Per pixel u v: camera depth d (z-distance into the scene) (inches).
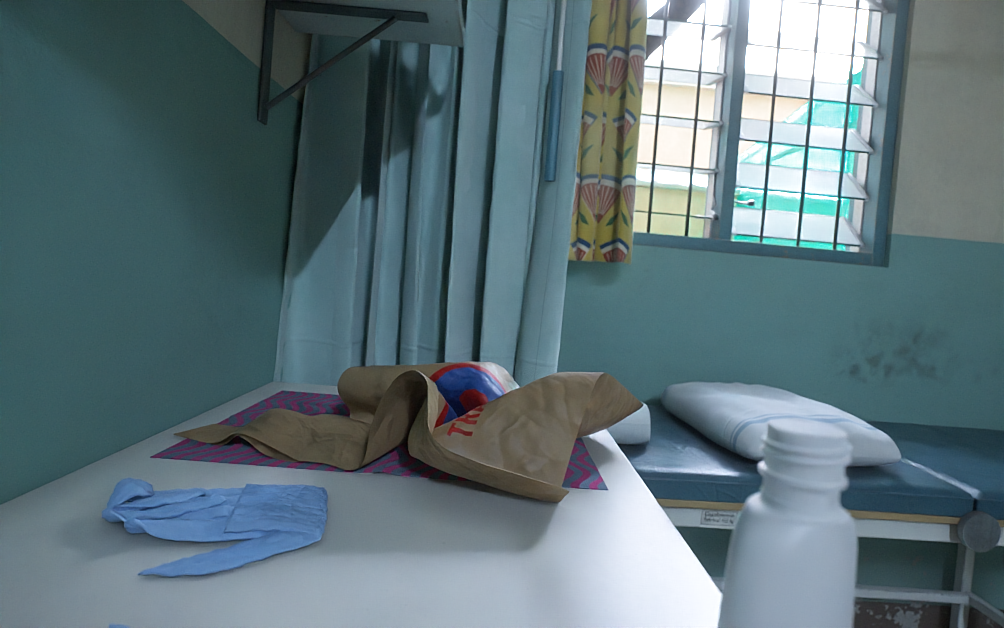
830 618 6.21
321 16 29.04
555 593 12.55
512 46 33.46
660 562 14.38
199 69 22.33
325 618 10.95
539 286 33.68
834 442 6.20
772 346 66.88
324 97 34.20
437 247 35.51
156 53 19.58
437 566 13.30
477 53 33.60
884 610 68.75
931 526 42.37
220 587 11.67
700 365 66.65
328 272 34.10
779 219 71.19
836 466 6.16
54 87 15.37
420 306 36.67
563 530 15.84
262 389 29.92
